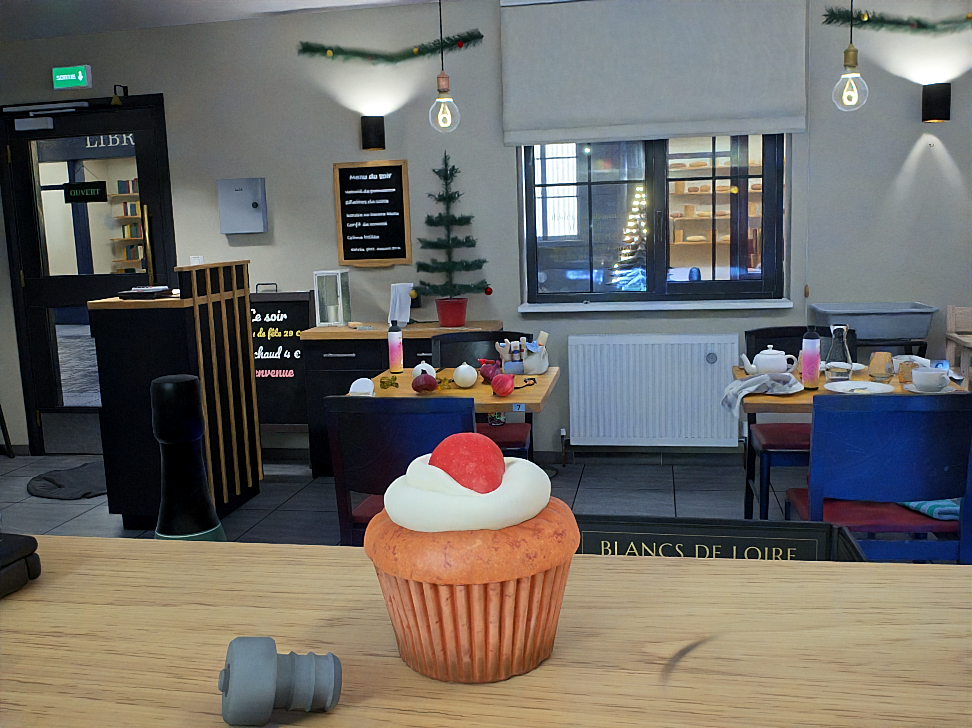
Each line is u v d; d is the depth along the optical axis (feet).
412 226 16.200
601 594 1.201
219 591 1.256
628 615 1.134
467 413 8.362
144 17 15.736
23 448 18.394
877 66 14.388
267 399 16.720
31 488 15.650
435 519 0.948
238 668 0.874
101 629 1.146
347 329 15.569
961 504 8.028
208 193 16.816
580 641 1.069
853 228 14.838
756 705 0.913
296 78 16.168
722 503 13.776
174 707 0.950
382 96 15.934
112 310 12.929
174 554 1.408
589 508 13.780
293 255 16.698
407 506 0.968
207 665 1.041
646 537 2.106
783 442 11.283
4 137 17.379
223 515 13.928
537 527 0.976
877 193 14.686
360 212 16.296
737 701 0.923
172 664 1.046
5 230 17.660
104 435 13.283
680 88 14.828
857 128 14.588
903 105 14.407
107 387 13.138
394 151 16.048
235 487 14.213
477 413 15.164
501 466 1.024
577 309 15.526
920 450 7.749
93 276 17.517
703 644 1.049
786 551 2.040
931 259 14.690
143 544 1.458
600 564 1.306
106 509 14.583
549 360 16.122
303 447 17.263
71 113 17.068
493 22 15.385
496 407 9.647
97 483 15.875
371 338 15.217
